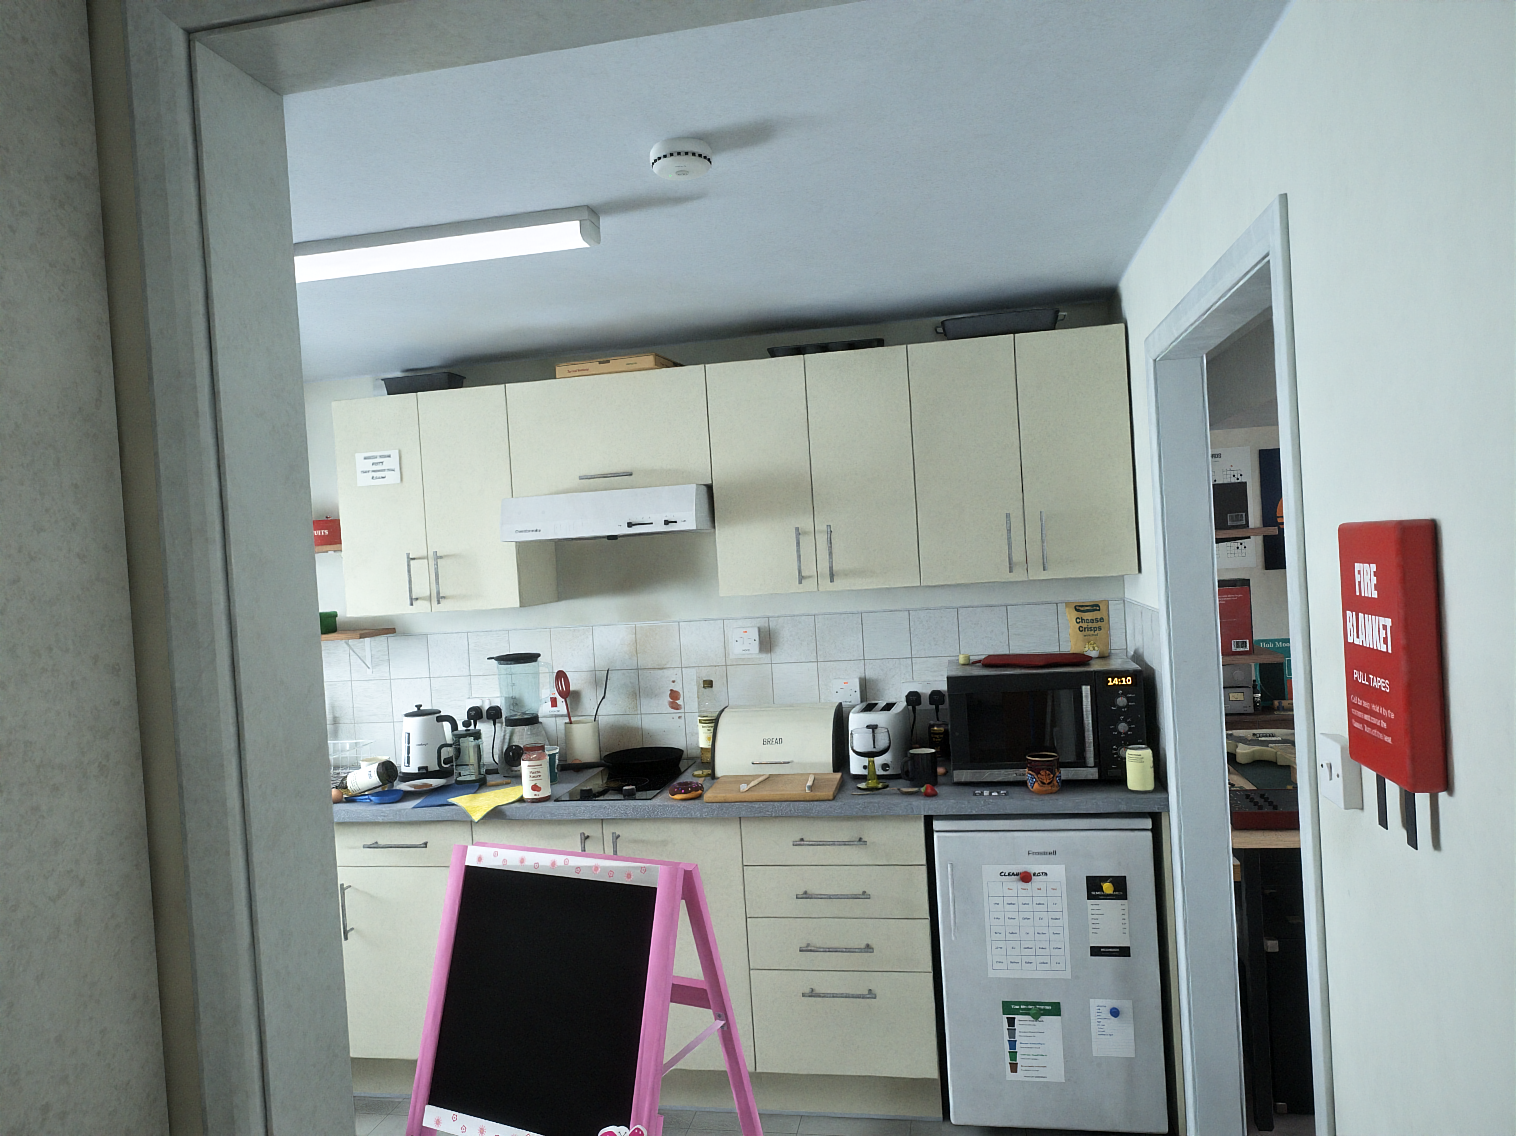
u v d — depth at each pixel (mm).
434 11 750
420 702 3691
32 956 683
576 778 3299
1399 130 1127
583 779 3277
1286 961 2753
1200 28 1499
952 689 2844
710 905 2904
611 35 800
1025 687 2807
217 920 768
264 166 838
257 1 742
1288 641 4934
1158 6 1429
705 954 2040
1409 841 1154
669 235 2311
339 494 3369
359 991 3120
